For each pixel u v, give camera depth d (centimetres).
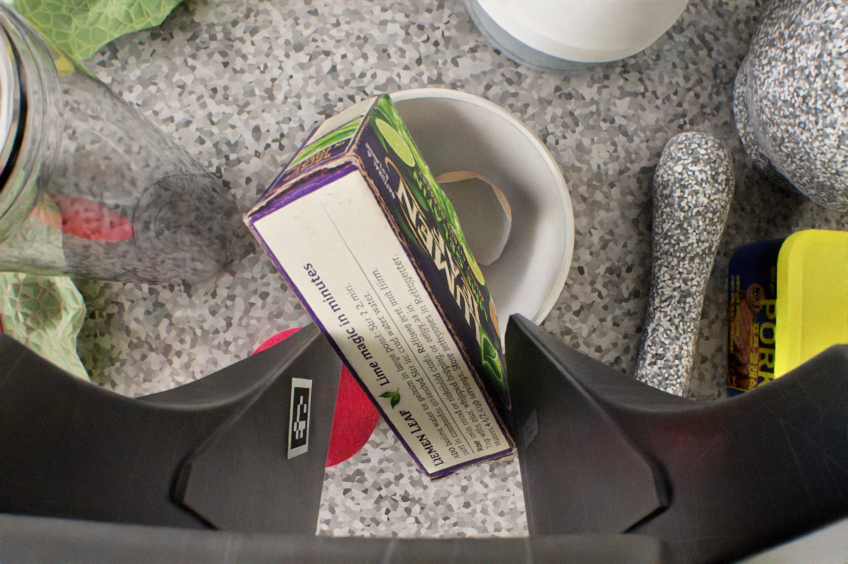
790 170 21.4
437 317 11.1
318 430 11.9
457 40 23.2
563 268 20.2
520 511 26.8
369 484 25.7
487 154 21.8
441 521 26.4
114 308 23.1
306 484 11.0
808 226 26.6
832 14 15.9
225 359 24.1
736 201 25.9
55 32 19.2
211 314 23.7
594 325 25.9
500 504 26.6
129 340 23.4
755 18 24.6
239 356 24.1
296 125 22.9
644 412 6.1
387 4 22.6
